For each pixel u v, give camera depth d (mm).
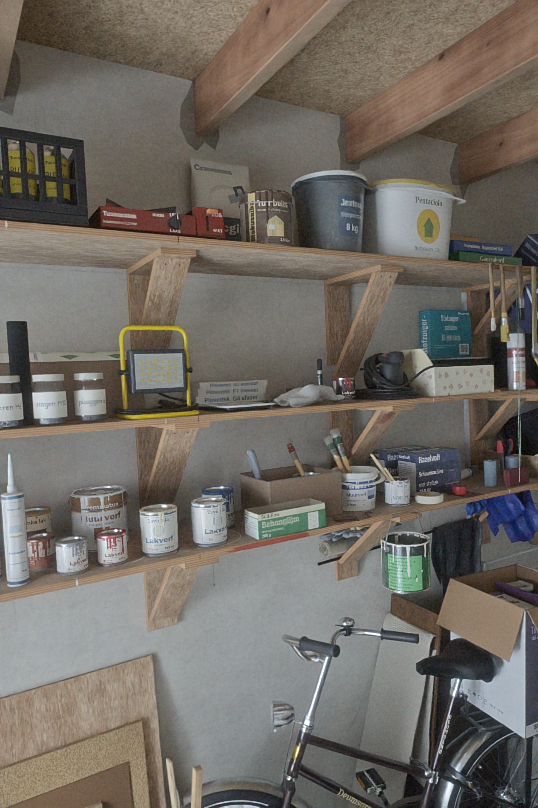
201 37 1616
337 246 1732
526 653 1814
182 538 1652
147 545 1493
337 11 1256
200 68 1777
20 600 1633
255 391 1844
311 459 2126
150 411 1459
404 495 1921
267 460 2031
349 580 2232
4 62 1397
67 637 1702
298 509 1659
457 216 2474
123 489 1622
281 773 2098
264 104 1984
